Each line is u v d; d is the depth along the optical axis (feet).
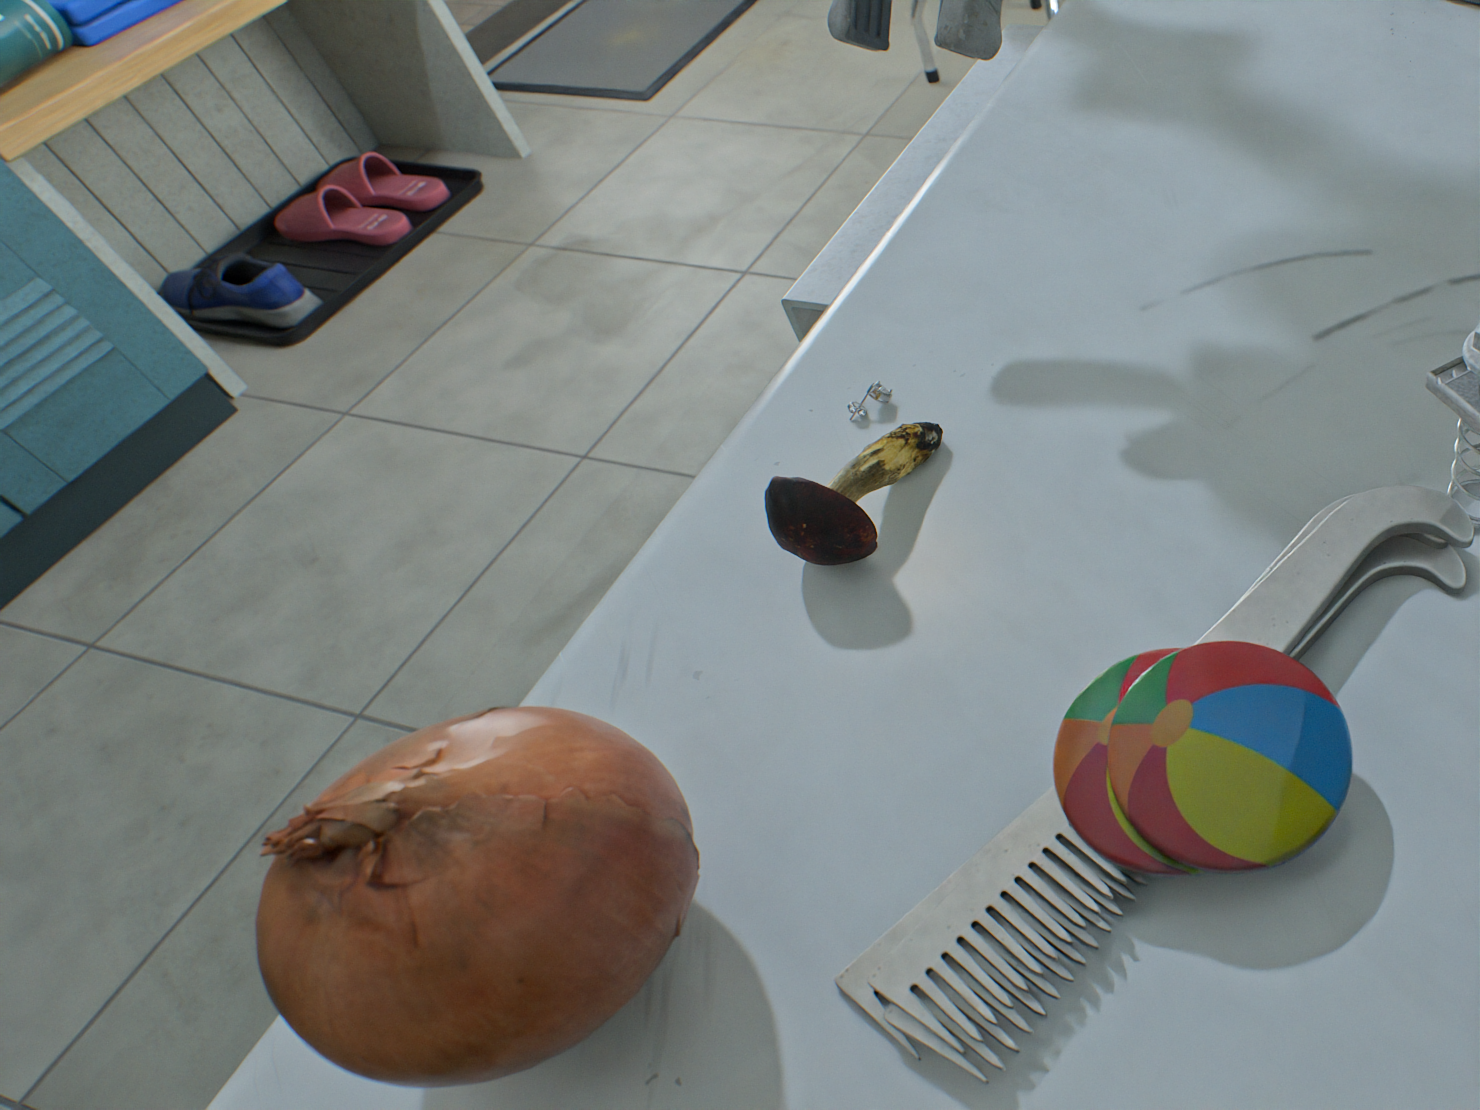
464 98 6.967
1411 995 0.781
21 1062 3.626
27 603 4.965
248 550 5.081
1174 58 1.693
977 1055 0.775
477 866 0.652
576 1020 0.693
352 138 7.327
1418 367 1.202
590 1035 0.804
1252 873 0.847
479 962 0.642
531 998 0.661
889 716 0.962
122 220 6.195
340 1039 0.637
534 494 5.185
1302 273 1.324
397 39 6.749
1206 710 0.853
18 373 4.754
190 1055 3.601
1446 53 1.643
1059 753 0.856
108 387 5.083
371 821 0.640
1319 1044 0.764
